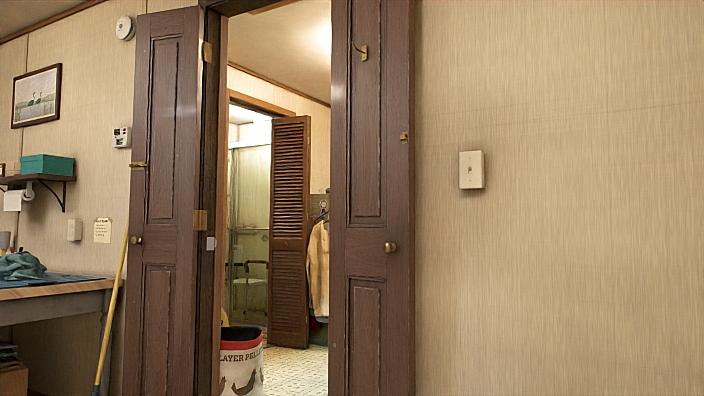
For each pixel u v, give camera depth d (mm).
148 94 2126
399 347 1401
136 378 2041
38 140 2839
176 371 1981
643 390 1185
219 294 2121
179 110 2079
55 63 2791
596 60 1287
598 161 1269
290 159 4039
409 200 1409
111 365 2328
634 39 1243
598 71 1283
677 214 1171
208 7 2121
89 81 2589
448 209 1479
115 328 2330
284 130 4077
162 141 2088
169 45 2111
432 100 1530
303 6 2662
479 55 1458
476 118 1450
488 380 1383
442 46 1523
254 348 2244
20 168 2701
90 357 2424
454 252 1460
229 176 5529
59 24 2795
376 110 1522
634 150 1227
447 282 1466
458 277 1449
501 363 1367
